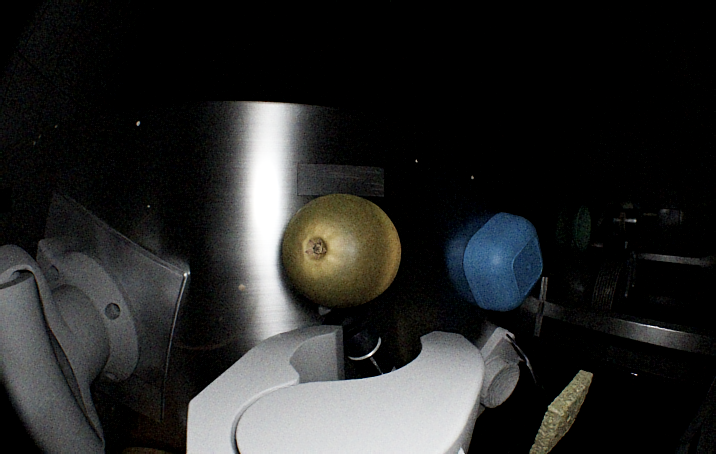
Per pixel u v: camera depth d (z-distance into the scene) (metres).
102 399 0.092
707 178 0.649
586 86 1.095
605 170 1.483
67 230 0.088
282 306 0.182
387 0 1.203
